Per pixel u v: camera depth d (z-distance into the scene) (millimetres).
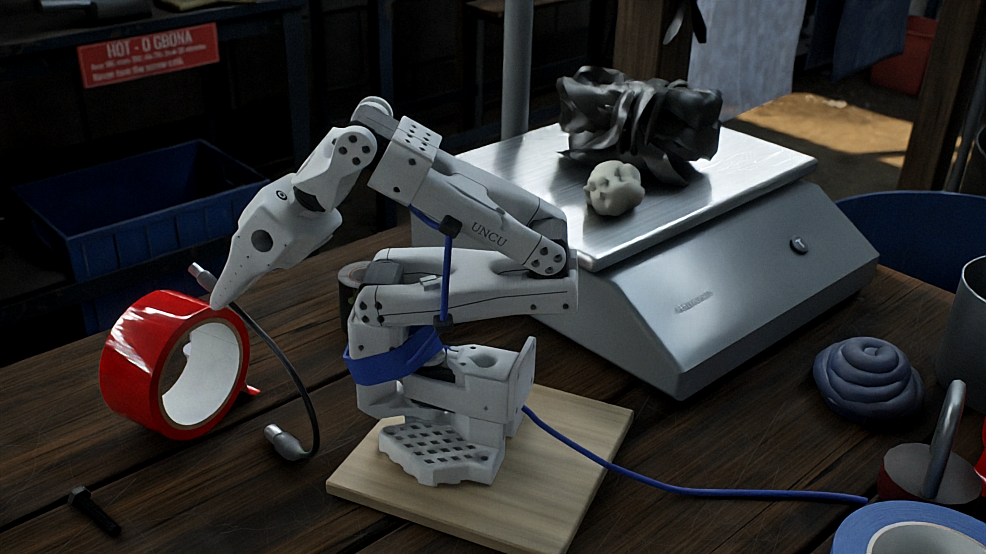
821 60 1580
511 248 598
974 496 641
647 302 753
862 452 712
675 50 1201
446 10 3352
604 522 643
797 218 883
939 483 634
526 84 969
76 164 2675
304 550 616
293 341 825
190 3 2043
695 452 708
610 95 890
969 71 1860
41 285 2079
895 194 1567
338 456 696
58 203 2412
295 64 2264
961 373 761
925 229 1601
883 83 4010
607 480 680
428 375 665
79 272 2146
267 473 679
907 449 682
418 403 680
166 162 2568
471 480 660
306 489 666
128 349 661
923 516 603
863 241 901
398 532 631
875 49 1574
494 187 617
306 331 839
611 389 775
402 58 3303
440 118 3449
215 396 729
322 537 627
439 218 593
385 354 644
